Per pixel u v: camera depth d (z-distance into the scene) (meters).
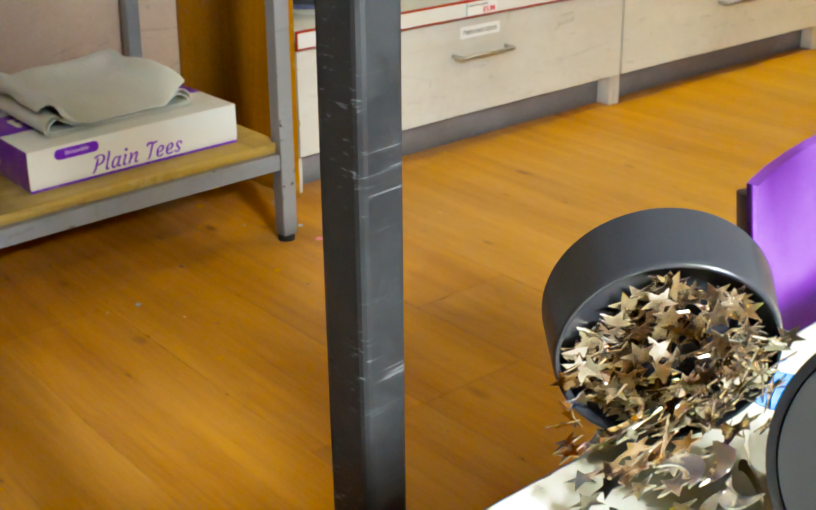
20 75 2.118
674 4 2.992
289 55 2.022
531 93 2.726
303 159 2.409
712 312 0.385
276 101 2.040
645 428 0.415
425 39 2.458
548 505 0.386
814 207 0.770
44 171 1.850
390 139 0.680
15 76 2.113
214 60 2.446
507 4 2.581
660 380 0.407
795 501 0.338
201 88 2.517
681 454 0.358
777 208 0.722
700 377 0.401
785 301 0.737
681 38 3.054
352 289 0.704
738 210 0.734
